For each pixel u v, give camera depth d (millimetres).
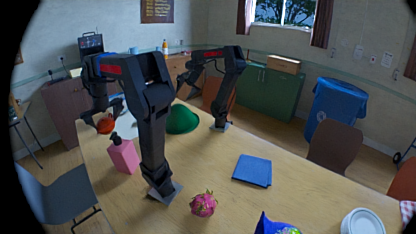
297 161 642
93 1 1247
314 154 1022
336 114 1458
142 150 347
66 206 503
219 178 552
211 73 3458
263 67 2186
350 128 855
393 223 291
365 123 1785
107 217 343
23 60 815
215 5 2687
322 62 1954
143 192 458
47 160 1111
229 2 2483
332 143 939
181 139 737
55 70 1202
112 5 1473
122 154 455
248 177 552
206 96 1658
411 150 1302
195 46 2962
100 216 834
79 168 747
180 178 535
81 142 613
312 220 390
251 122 2267
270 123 2274
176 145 696
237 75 651
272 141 1893
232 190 507
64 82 1106
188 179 535
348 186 495
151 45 2240
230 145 725
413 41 950
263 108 2432
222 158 646
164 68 278
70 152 1324
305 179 550
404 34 1010
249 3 2176
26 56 833
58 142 1408
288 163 632
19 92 866
